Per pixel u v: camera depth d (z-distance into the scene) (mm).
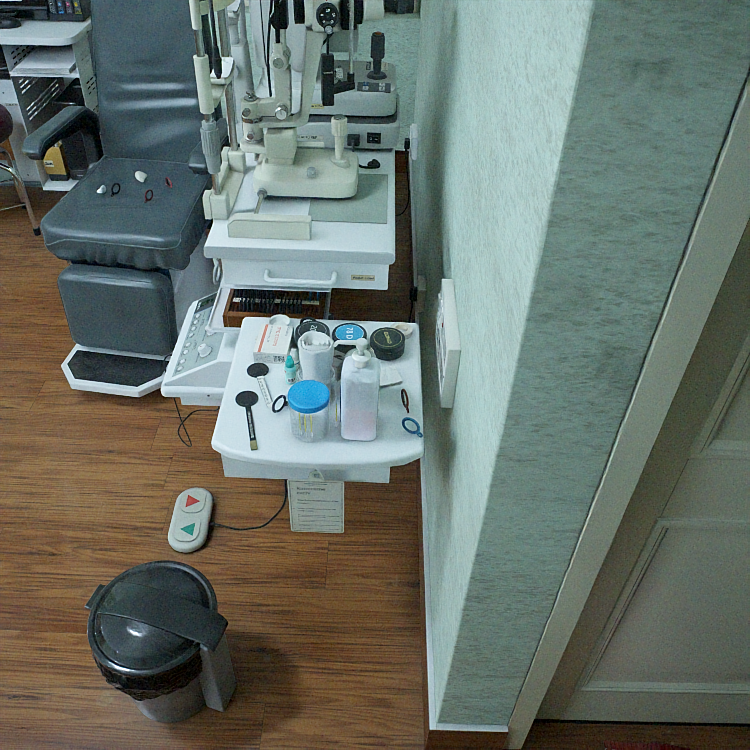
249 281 1514
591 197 691
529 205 780
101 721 1602
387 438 1303
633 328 796
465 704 1443
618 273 749
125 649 1399
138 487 2107
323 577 1901
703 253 726
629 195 689
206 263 2611
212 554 1944
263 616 1811
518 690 1396
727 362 907
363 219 1538
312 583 1887
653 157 663
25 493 2077
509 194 900
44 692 1646
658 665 1453
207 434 2275
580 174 676
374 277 1500
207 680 1524
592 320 790
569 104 633
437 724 1502
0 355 2529
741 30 586
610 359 827
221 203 1495
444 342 1403
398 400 1378
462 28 1496
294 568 1919
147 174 2416
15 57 2918
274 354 1431
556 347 817
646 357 827
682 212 700
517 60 876
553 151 680
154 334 2316
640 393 858
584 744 1597
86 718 1606
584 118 640
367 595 1865
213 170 1451
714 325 868
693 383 932
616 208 699
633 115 637
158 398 2391
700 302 767
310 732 1601
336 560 1942
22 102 2874
